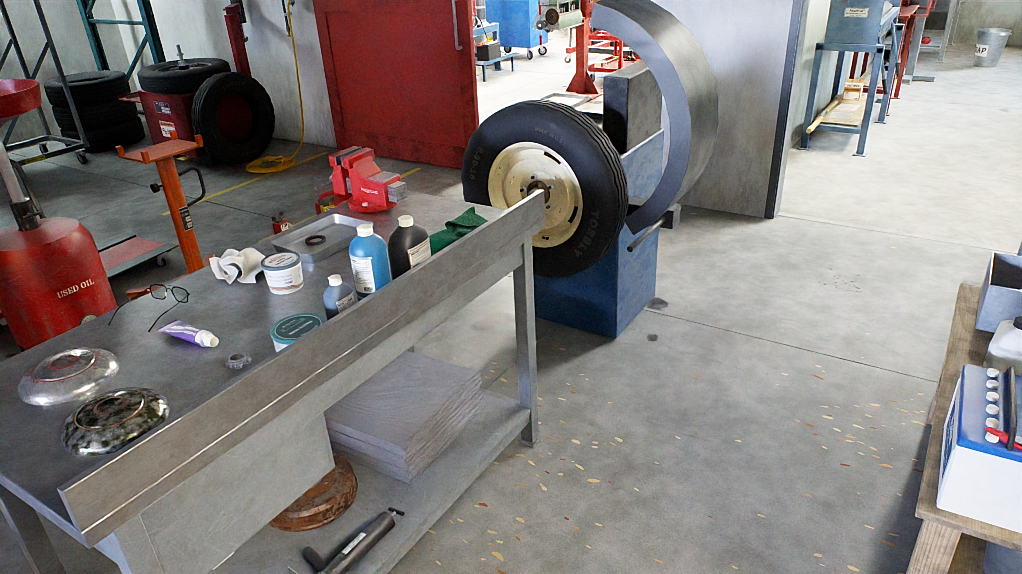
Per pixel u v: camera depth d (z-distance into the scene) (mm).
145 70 5677
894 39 5596
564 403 2840
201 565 1466
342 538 2056
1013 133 5598
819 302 3439
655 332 3275
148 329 1753
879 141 5592
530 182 2862
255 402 1419
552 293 3318
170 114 5741
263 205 5026
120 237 4362
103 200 5296
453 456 2343
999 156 5143
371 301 1648
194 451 1321
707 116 2386
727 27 4022
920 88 7002
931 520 1526
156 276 4081
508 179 2890
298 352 1488
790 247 3992
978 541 1899
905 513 2250
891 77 5853
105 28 7106
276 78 6254
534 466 2527
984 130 5704
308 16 5732
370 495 2204
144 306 1862
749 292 3561
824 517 2253
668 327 3307
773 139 4148
